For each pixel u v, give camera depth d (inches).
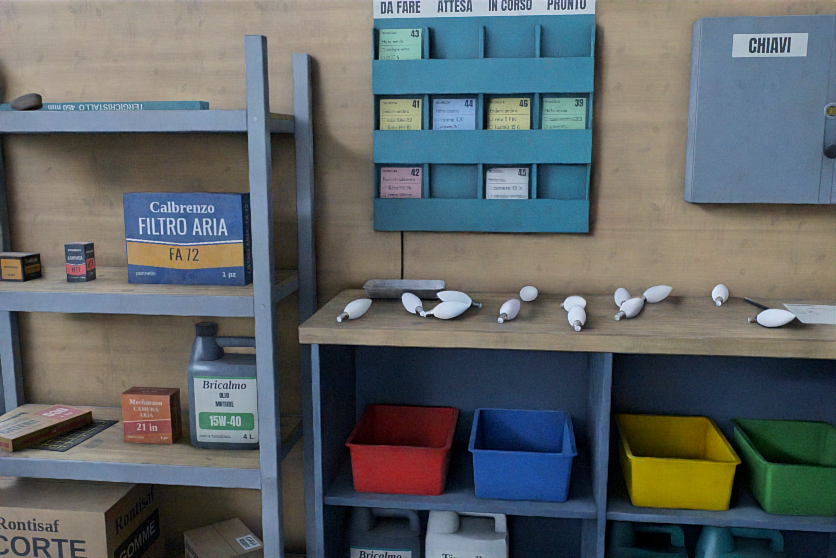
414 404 84.82
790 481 67.74
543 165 79.48
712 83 72.55
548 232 80.70
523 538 85.89
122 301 70.78
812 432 77.57
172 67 82.54
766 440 78.19
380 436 82.95
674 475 68.89
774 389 79.91
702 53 72.21
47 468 74.57
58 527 76.09
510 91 77.51
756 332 64.63
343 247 83.57
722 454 72.35
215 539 83.12
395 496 72.28
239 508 90.22
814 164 72.66
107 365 89.20
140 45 82.55
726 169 73.67
